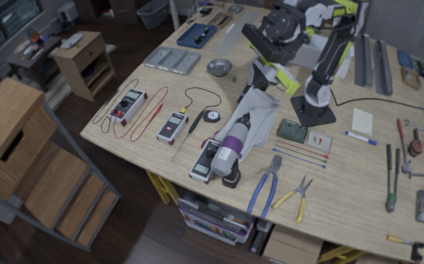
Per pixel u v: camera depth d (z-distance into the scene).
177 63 1.097
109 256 1.345
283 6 0.465
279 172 0.758
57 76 2.550
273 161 0.769
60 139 1.951
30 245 1.354
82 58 1.864
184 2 2.932
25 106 0.786
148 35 2.828
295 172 0.752
